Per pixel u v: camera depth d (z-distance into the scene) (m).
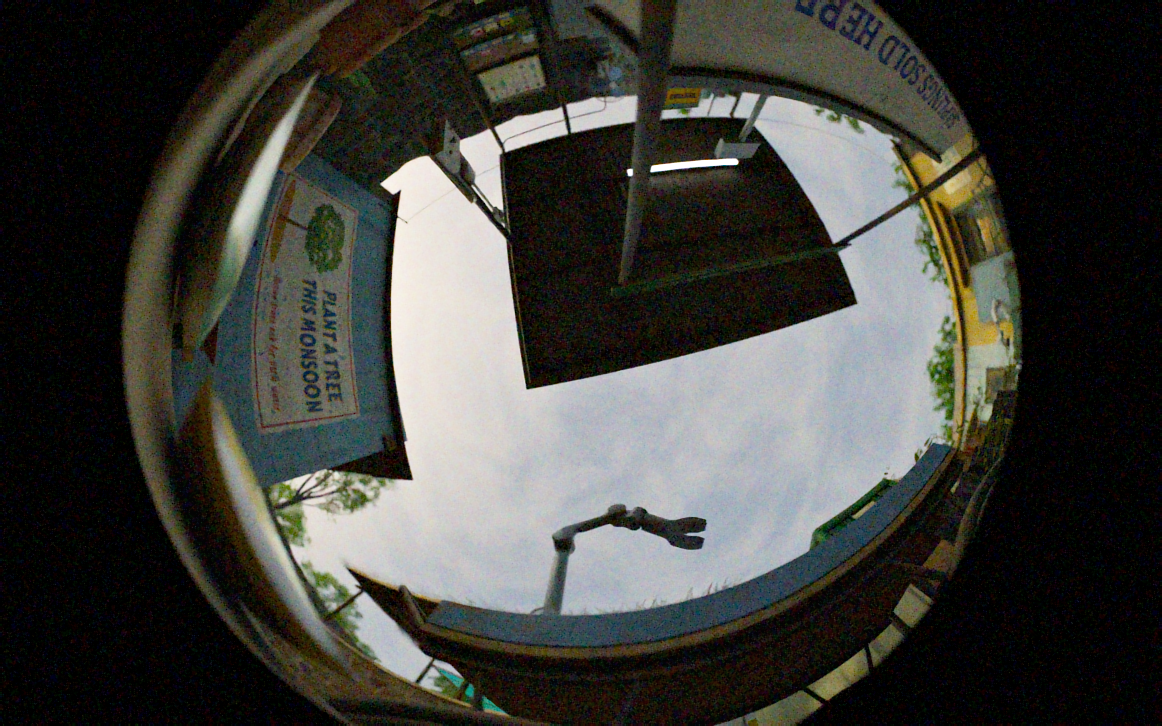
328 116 0.235
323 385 1.532
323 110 0.220
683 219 1.940
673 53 0.299
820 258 1.652
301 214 1.369
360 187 2.136
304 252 1.446
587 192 2.127
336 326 1.787
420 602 1.798
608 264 1.949
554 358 1.883
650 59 0.250
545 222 2.138
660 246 1.882
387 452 2.234
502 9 0.860
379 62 0.925
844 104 0.268
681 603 0.257
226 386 0.645
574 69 1.573
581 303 1.931
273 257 1.118
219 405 0.057
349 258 2.013
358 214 2.137
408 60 1.043
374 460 2.252
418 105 1.528
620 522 0.747
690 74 0.334
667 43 0.213
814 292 1.618
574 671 0.169
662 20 0.171
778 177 1.878
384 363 2.348
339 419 1.610
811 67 0.220
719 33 0.226
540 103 1.928
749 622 0.162
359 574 1.947
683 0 0.168
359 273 2.151
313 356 1.484
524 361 1.919
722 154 0.736
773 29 0.167
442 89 1.464
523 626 0.259
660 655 0.169
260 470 0.737
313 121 0.215
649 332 1.797
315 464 1.226
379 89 0.506
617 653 0.185
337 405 1.630
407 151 2.004
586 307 1.919
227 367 0.677
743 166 1.964
